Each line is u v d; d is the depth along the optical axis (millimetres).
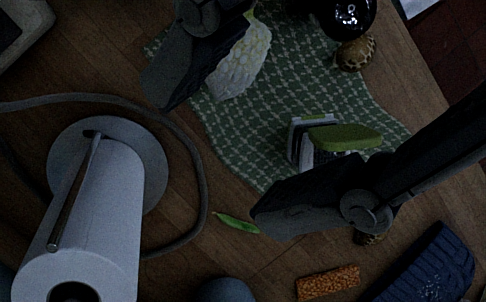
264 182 624
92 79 526
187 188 605
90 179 417
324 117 595
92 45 511
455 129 63
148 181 570
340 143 453
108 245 325
